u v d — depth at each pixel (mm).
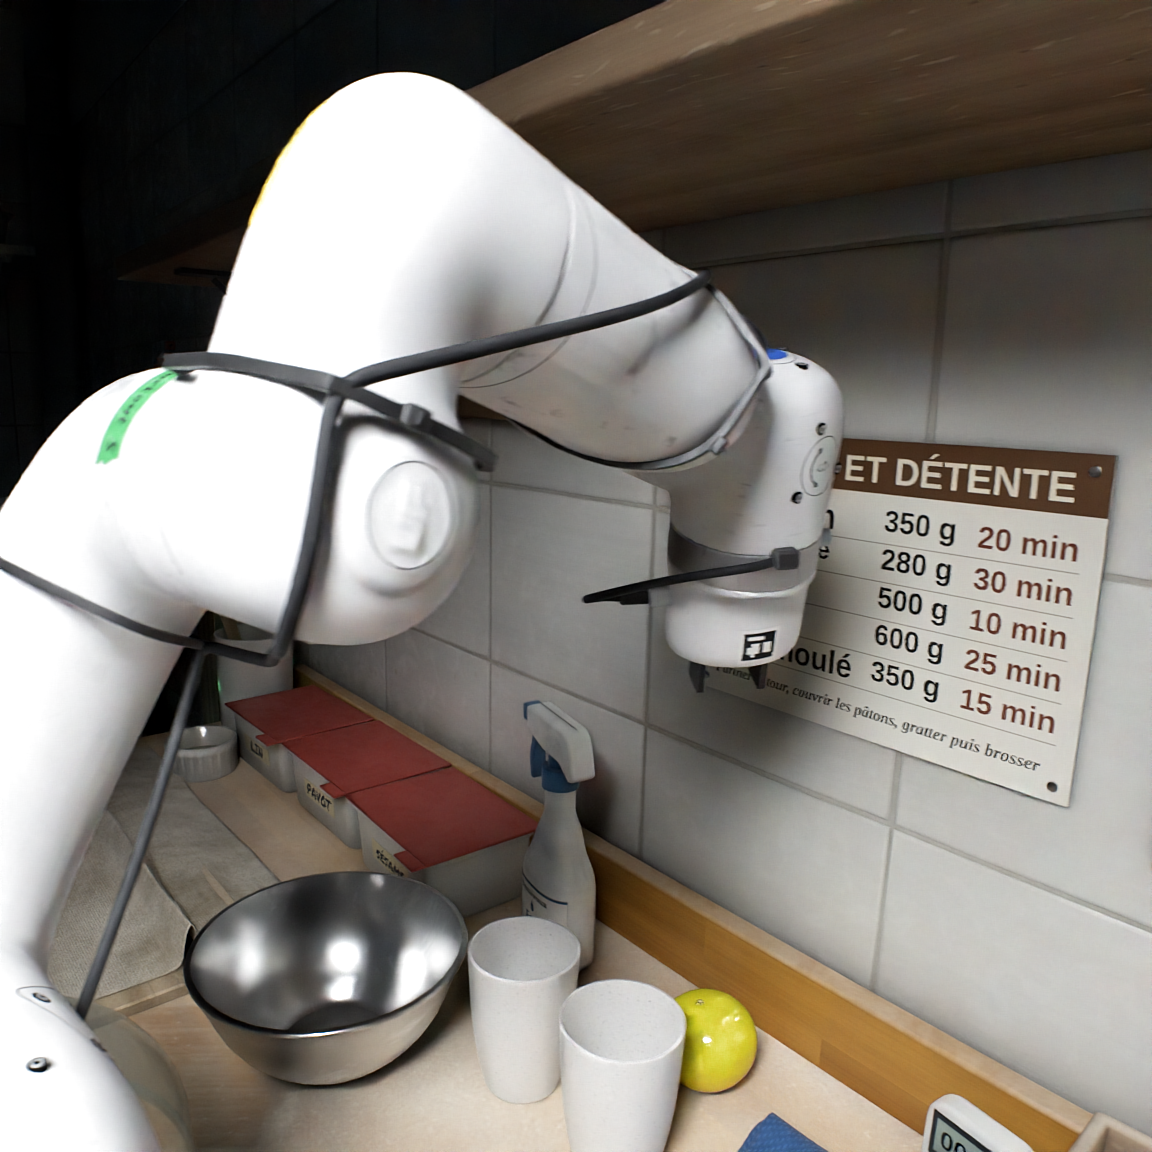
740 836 735
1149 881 493
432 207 223
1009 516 529
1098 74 353
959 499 552
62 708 293
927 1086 589
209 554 223
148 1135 222
